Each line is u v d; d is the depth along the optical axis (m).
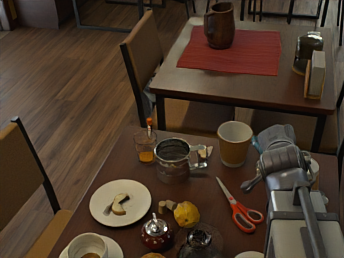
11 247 1.963
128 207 1.132
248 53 1.815
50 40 3.705
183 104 2.036
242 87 1.603
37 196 2.216
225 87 1.607
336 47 3.412
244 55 1.802
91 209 1.120
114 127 2.668
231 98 1.555
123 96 2.949
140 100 1.864
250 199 1.152
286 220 0.576
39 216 2.107
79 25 3.864
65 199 2.192
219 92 1.581
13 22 3.895
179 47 1.884
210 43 1.853
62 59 3.417
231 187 1.190
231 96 1.557
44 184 1.471
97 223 1.105
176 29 3.792
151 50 1.961
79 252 1.001
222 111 1.979
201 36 1.964
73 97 2.962
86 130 2.654
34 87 3.088
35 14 3.852
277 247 0.541
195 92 1.587
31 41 3.703
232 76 1.670
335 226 0.564
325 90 1.566
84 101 2.917
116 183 1.197
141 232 1.036
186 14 4.053
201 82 1.642
